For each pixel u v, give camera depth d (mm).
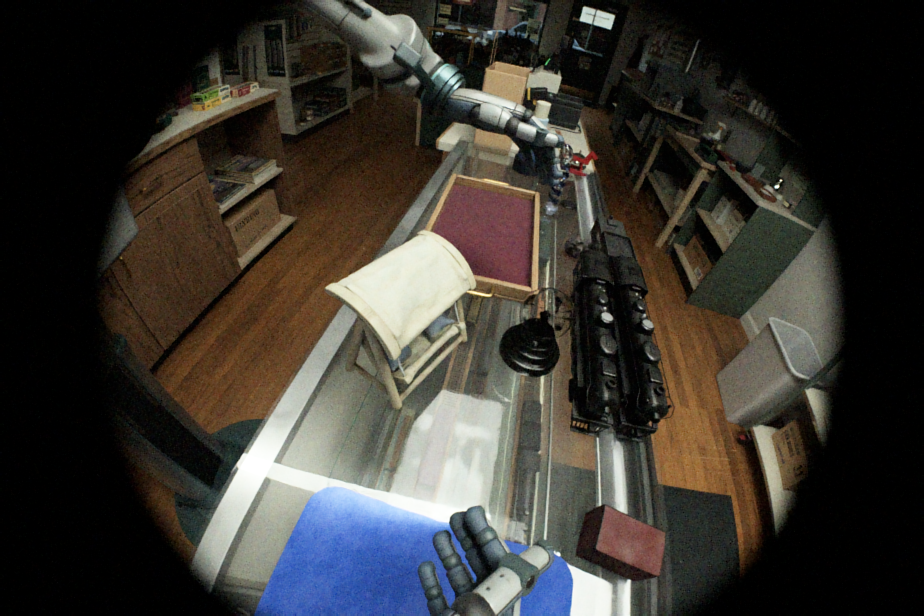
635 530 319
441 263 411
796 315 1789
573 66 6855
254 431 1217
